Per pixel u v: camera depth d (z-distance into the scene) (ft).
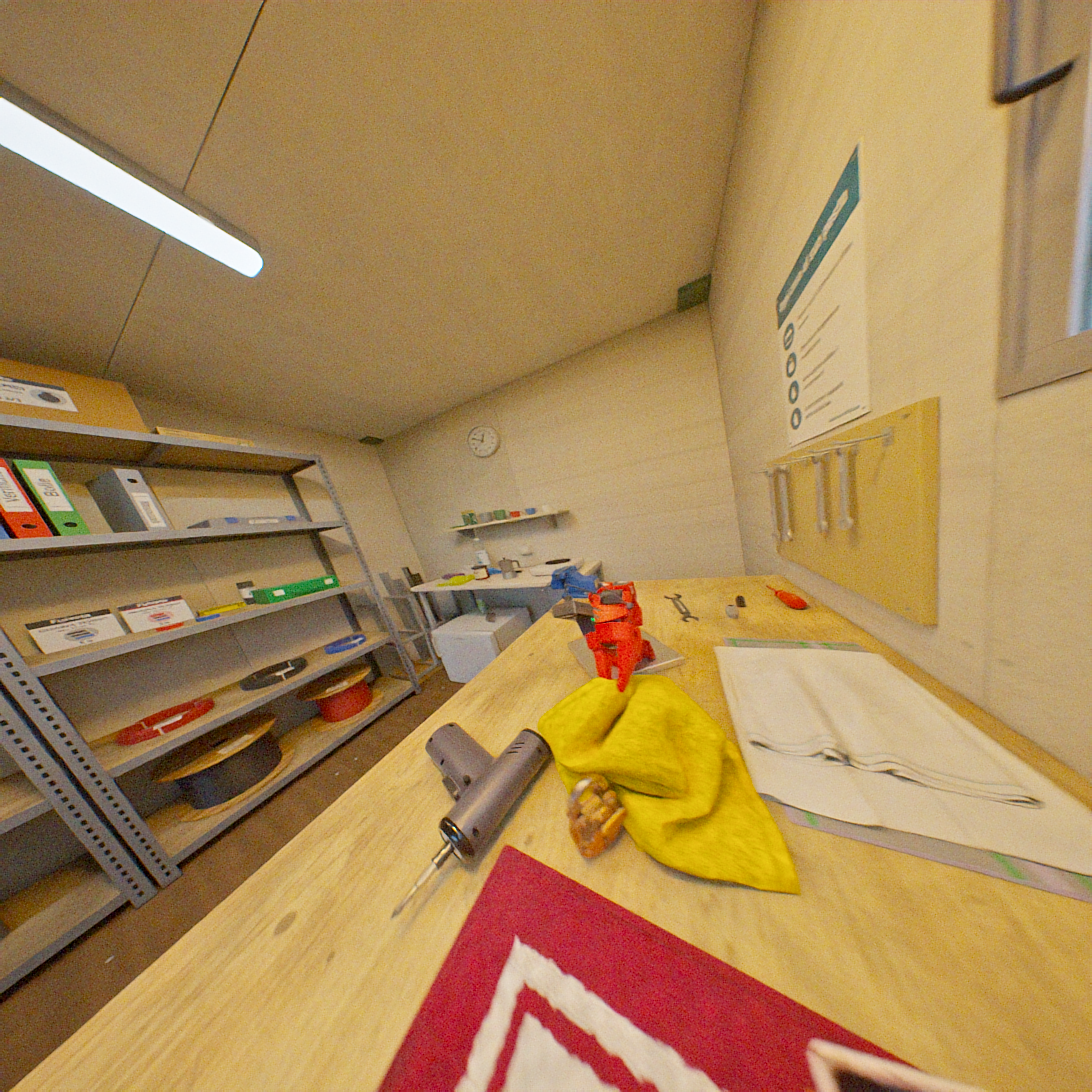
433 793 1.013
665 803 0.780
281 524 4.144
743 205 2.181
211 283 2.578
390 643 6.000
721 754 0.910
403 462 6.874
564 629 2.321
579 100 1.807
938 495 1.037
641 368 4.285
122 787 3.365
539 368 4.874
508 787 0.893
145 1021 0.590
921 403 0.984
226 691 3.998
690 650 1.692
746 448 3.264
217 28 1.377
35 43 1.343
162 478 4.017
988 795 0.729
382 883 0.766
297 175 1.948
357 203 2.158
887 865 0.645
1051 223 0.646
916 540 1.103
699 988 0.517
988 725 0.937
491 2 1.424
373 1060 0.503
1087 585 0.695
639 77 1.751
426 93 1.680
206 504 4.355
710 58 1.720
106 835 2.599
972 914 0.558
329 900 0.747
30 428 2.744
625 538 5.177
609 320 3.934
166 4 1.301
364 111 1.711
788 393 2.000
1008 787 0.723
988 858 0.629
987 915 0.554
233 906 0.768
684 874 0.686
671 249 2.981
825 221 1.332
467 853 0.743
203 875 2.887
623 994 0.524
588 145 2.035
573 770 0.816
